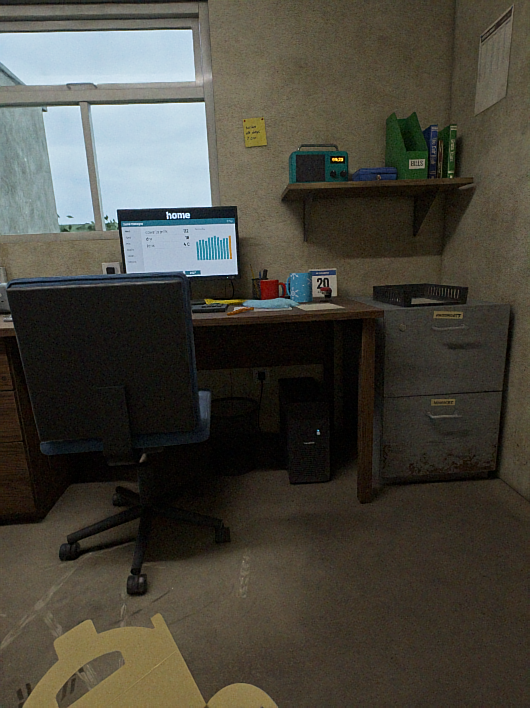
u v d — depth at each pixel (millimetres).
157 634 785
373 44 1846
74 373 1014
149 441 1141
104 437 1052
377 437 1654
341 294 2088
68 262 1984
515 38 1460
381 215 2013
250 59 1833
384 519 1459
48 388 1018
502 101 1547
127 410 1051
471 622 1036
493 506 1507
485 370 1559
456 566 1224
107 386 1033
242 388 2171
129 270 1813
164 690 731
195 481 1614
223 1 1779
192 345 1056
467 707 842
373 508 1526
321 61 1850
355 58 1855
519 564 1221
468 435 1616
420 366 1543
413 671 920
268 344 2063
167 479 1800
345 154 1794
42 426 1047
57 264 1984
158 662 756
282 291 1927
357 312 1361
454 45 1854
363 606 1097
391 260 2064
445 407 1585
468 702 851
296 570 1236
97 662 973
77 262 1987
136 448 1200
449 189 1858
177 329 1008
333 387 2116
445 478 1697
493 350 1543
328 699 869
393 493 1618
